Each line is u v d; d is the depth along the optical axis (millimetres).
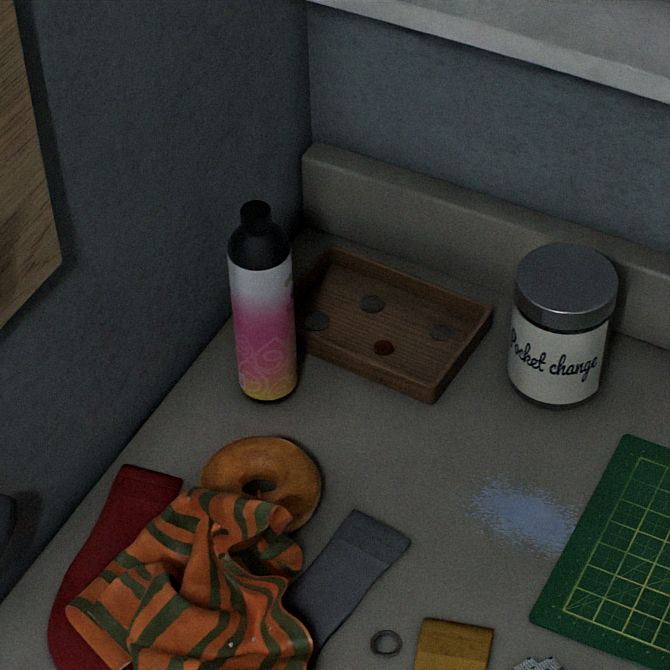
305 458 1252
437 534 1235
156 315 1290
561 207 1366
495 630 1167
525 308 1260
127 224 1190
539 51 922
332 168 1432
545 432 1310
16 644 1163
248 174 1362
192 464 1291
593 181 1327
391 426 1318
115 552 1222
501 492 1264
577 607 1176
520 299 1263
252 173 1369
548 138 1319
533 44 921
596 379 1314
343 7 975
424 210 1409
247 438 1266
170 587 1112
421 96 1359
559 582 1194
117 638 1145
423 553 1221
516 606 1182
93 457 1269
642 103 1243
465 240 1409
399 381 1334
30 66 994
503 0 949
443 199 1393
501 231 1379
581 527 1232
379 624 1173
